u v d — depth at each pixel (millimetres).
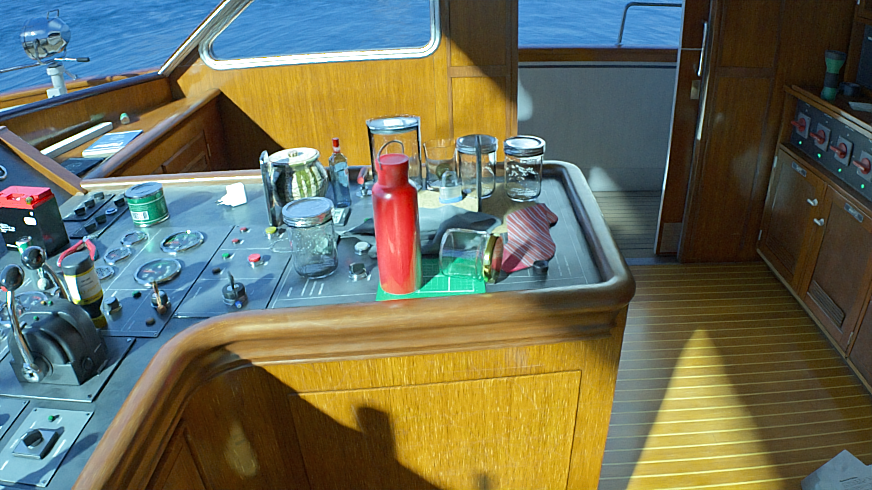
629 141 3462
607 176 3567
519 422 1051
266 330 899
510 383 1005
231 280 966
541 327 954
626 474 1730
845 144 2005
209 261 1123
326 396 987
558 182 1397
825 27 2239
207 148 2396
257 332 899
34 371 754
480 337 952
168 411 805
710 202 2651
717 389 2029
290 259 1117
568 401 1037
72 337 787
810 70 2333
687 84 2465
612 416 1952
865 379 1845
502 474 1116
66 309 807
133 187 1286
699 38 2367
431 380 995
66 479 647
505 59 2380
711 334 2312
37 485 633
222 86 2459
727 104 2428
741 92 2399
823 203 2120
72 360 786
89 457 681
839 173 2071
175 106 2348
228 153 2606
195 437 899
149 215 1266
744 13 2240
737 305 2479
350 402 997
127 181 1479
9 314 723
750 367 2118
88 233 1252
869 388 1816
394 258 949
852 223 1939
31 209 1119
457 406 1020
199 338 869
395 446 1056
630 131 3432
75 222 1320
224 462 986
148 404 738
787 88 2307
